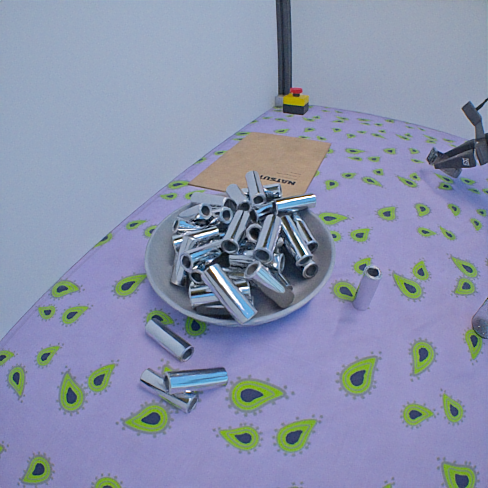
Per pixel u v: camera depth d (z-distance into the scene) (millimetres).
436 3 491
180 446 199
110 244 410
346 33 704
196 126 564
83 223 380
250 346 273
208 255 278
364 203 445
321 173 528
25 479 153
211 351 272
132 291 338
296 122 770
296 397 228
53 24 228
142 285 344
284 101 818
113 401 231
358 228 398
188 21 430
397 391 216
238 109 701
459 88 622
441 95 671
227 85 620
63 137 309
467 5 435
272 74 831
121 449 194
